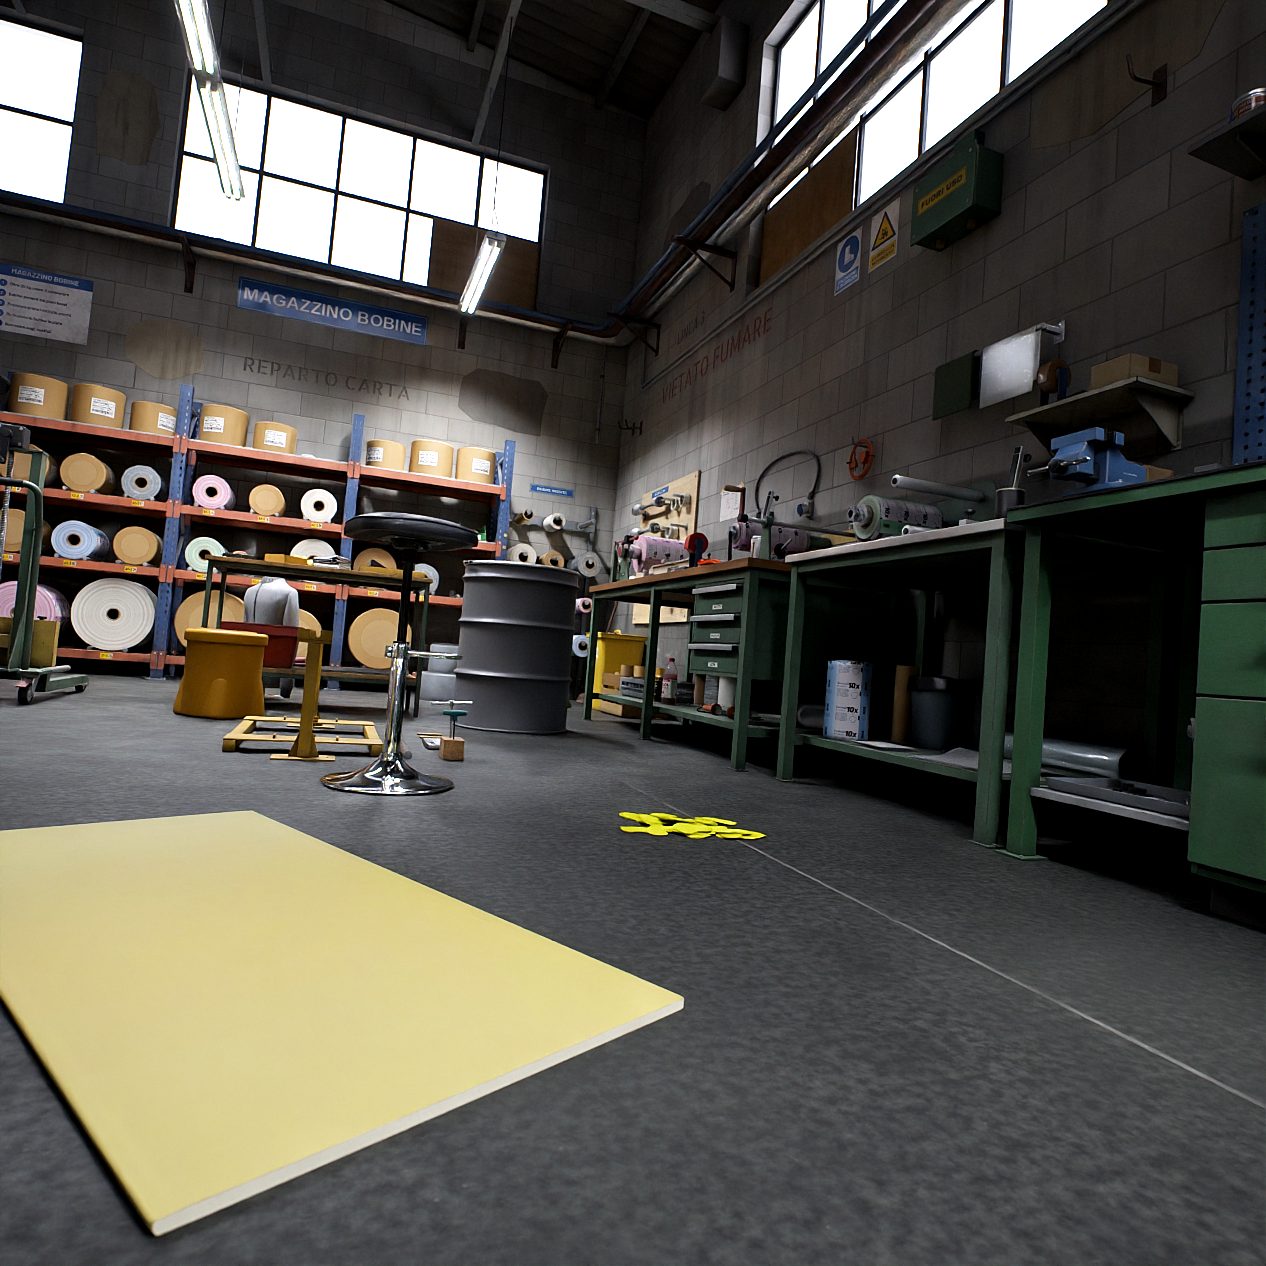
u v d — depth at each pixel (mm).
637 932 1254
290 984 938
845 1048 918
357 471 6269
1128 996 1145
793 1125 753
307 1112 689
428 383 7017
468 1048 823
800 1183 667
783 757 3117
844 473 4140
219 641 3636
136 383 6232
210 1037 801
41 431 5926
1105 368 2482
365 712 4553
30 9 6002
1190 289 2480
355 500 6265
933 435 3530
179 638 5882
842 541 3960
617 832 1962
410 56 6989
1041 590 2063
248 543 6501
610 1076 815
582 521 7500
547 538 7380
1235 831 1546
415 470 6572
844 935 1319
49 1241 537
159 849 1446
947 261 3544
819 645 3507
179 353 6336
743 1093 803
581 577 7207
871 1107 795
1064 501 1955
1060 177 2994
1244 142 2142
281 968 980
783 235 5175
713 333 5754
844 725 3015
